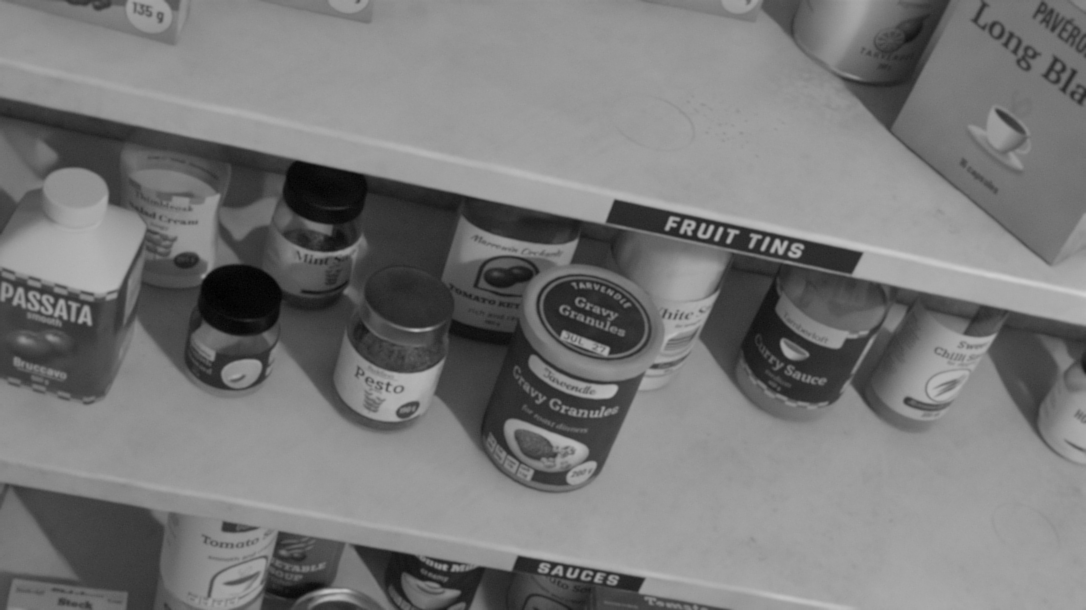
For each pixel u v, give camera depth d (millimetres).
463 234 1033
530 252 1032
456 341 1087
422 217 1167
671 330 1053
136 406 979
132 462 949
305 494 964
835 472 1090
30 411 956
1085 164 799
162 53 772
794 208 812
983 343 1079
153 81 755
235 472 962
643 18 902
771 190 818
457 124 791
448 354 1076
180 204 1002
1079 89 789
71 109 756
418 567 1243
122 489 942
